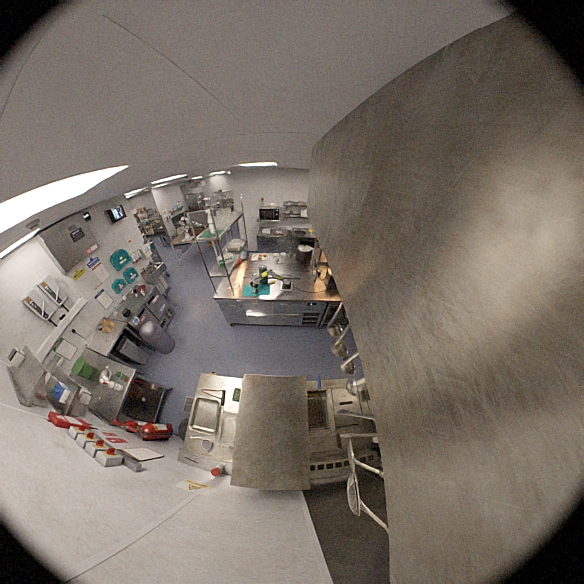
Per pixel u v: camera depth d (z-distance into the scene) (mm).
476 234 56
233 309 2321
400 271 146
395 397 128
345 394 1160
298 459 501
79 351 1053
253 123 293
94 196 647
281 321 2536
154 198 3913
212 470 581
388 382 147
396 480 74
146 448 607
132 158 310
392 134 112
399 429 105
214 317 2869
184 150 459
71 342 950
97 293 1467
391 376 144
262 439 575
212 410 1035
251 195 3482
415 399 100
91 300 1354
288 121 285
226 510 276
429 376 91
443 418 63
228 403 1100
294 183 3262
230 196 7419
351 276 283
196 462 654
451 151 55
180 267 4233
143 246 2372
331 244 411
